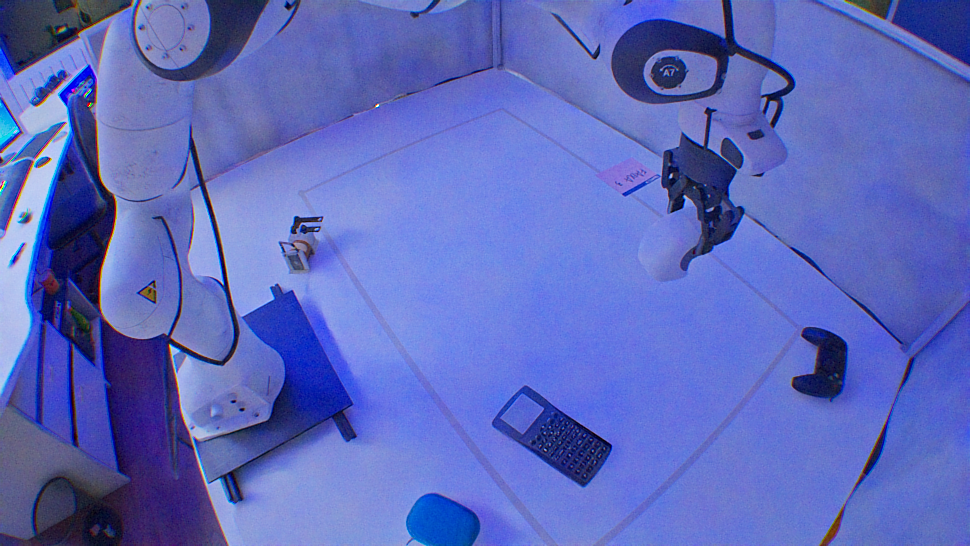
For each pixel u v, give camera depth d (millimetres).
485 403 702
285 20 350
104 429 1268
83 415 1163
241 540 531
